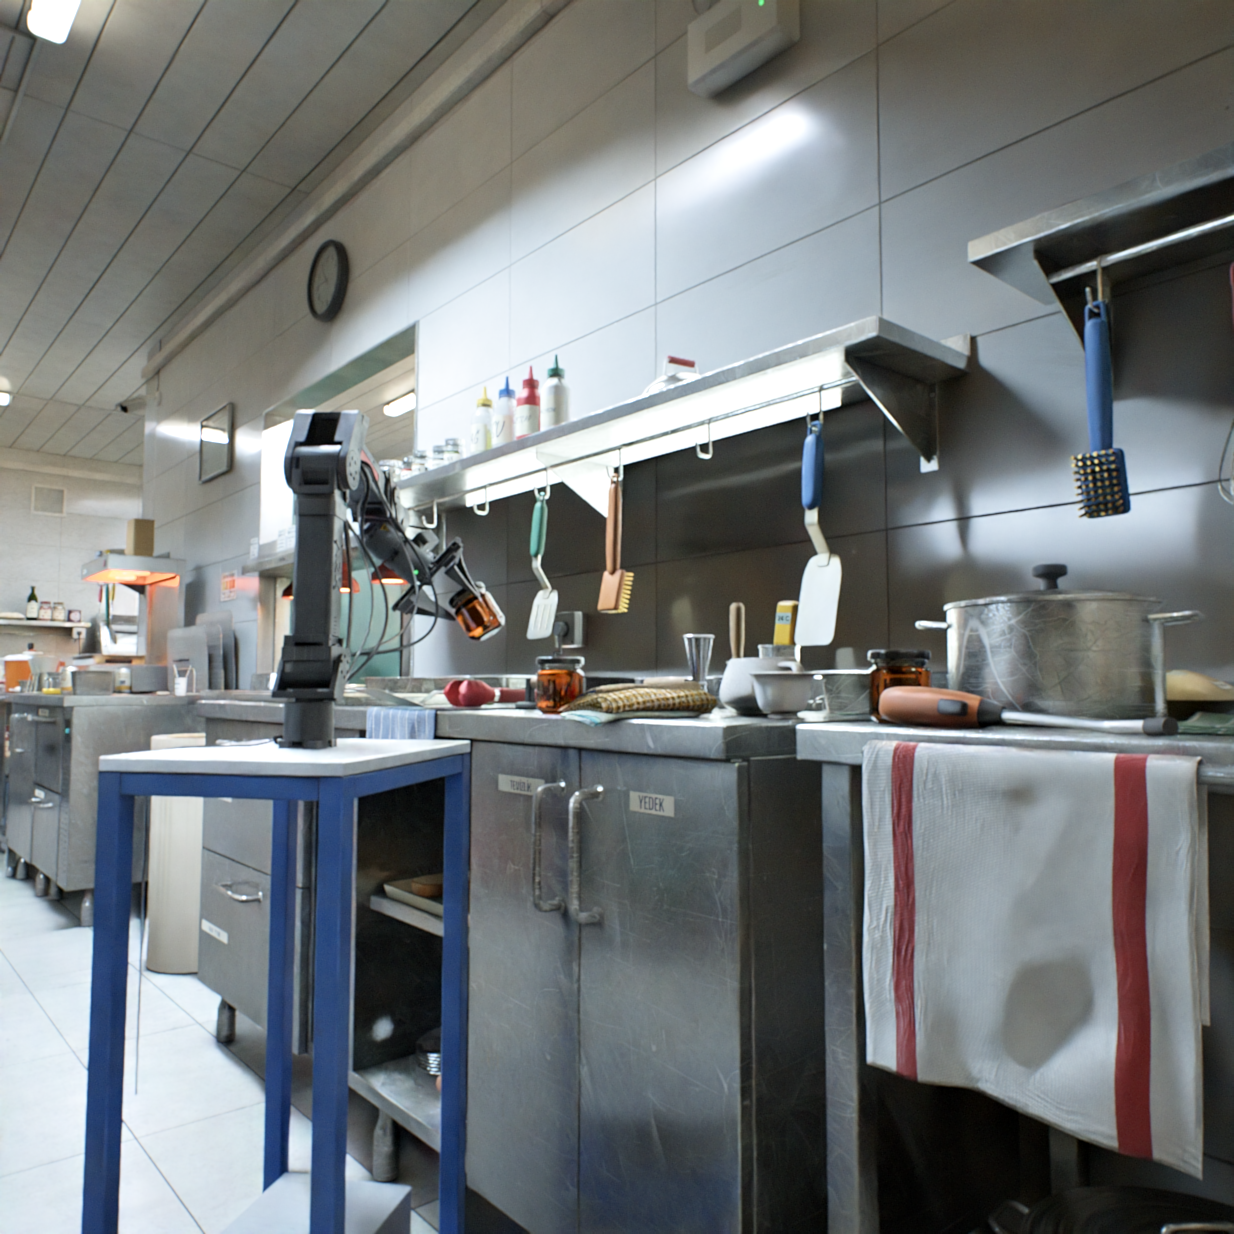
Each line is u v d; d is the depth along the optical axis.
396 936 1.887
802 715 1.365
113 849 1.035
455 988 1.305
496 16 2.768
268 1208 1.214
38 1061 2.313
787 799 1.123
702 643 1.420
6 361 5.780
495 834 1.437
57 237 4.175
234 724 2.336
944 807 0.841
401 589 4.557
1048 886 0.768
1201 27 1.323
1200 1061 0.681
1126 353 1.379
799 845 1.133
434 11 2.771
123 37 2.885
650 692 1.230
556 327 2.465
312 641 1.202
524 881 1.374
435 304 2.966
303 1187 1.264
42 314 5.045
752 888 1.075
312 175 3.664
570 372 2.410
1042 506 1.465
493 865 1.437
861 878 1.019
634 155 2.256
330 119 3.301
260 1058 2.333
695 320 2.070
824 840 1.038
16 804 4.367
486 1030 1.430
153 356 5.518
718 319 2.017
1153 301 1.354
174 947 3.007
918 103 1.665
